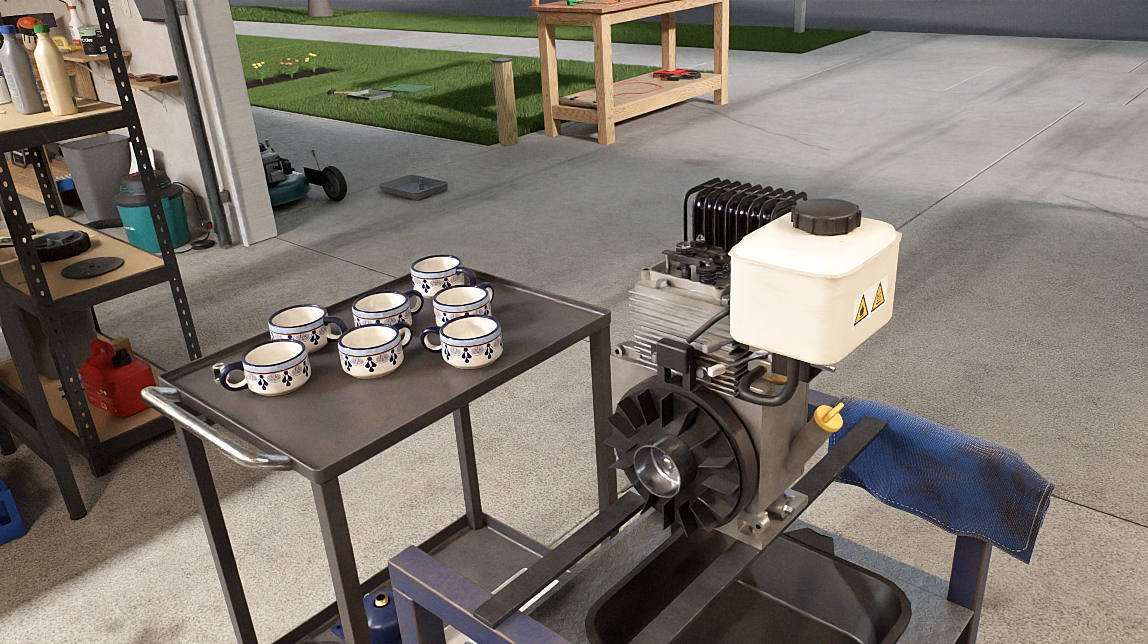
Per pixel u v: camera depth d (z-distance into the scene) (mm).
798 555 1277
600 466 1708
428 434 2785
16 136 2296
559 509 2398
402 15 14712
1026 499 1151
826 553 1254
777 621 1273
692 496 1022
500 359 1463
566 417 2829
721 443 962
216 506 1559
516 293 1712
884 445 1270
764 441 978
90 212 5025
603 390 1625
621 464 1063
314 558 2273
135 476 2666
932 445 1218
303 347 1413
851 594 1231
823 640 1236
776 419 988
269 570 2241
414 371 1442
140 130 2522
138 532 2415
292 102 7984
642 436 1042
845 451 1200
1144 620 1922
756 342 826
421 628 1082
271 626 2061
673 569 1299
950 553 2150
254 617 2091
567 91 7707
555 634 940
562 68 8864
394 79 8982
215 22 4140
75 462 2757
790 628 1260
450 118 7032
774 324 805
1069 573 2065
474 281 1693
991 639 1899
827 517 2301
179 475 2657
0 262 2784
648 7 6001
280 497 2524
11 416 2642
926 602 1295
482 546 2050
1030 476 1148
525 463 2607
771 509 1058
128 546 2362
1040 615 1953
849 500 2360
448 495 2486
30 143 2324
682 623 932
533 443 2702
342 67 9799
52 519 2493
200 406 1364
